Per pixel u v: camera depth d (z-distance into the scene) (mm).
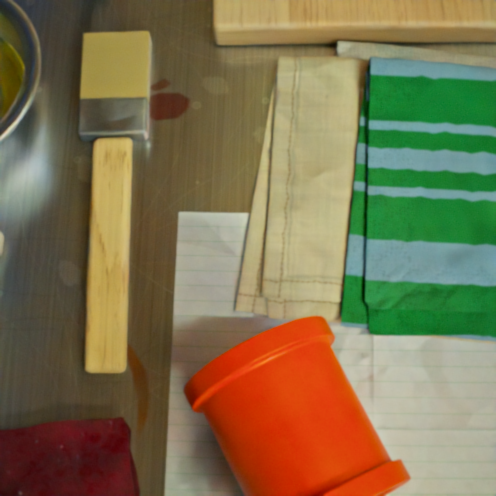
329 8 584
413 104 569
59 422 529
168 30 608
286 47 602
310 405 465
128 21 611
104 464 522
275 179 571
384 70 568
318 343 486
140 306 556
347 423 467
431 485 521
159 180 578
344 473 454
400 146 566
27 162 584
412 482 522
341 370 490
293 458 457
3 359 549
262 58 600
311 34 589
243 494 523
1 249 562
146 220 571
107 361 539
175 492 524
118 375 544
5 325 555
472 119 568
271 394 466
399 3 584
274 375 468
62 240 569
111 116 577
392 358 542
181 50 603
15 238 570
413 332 537
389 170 562
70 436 526
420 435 529
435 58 586
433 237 549
